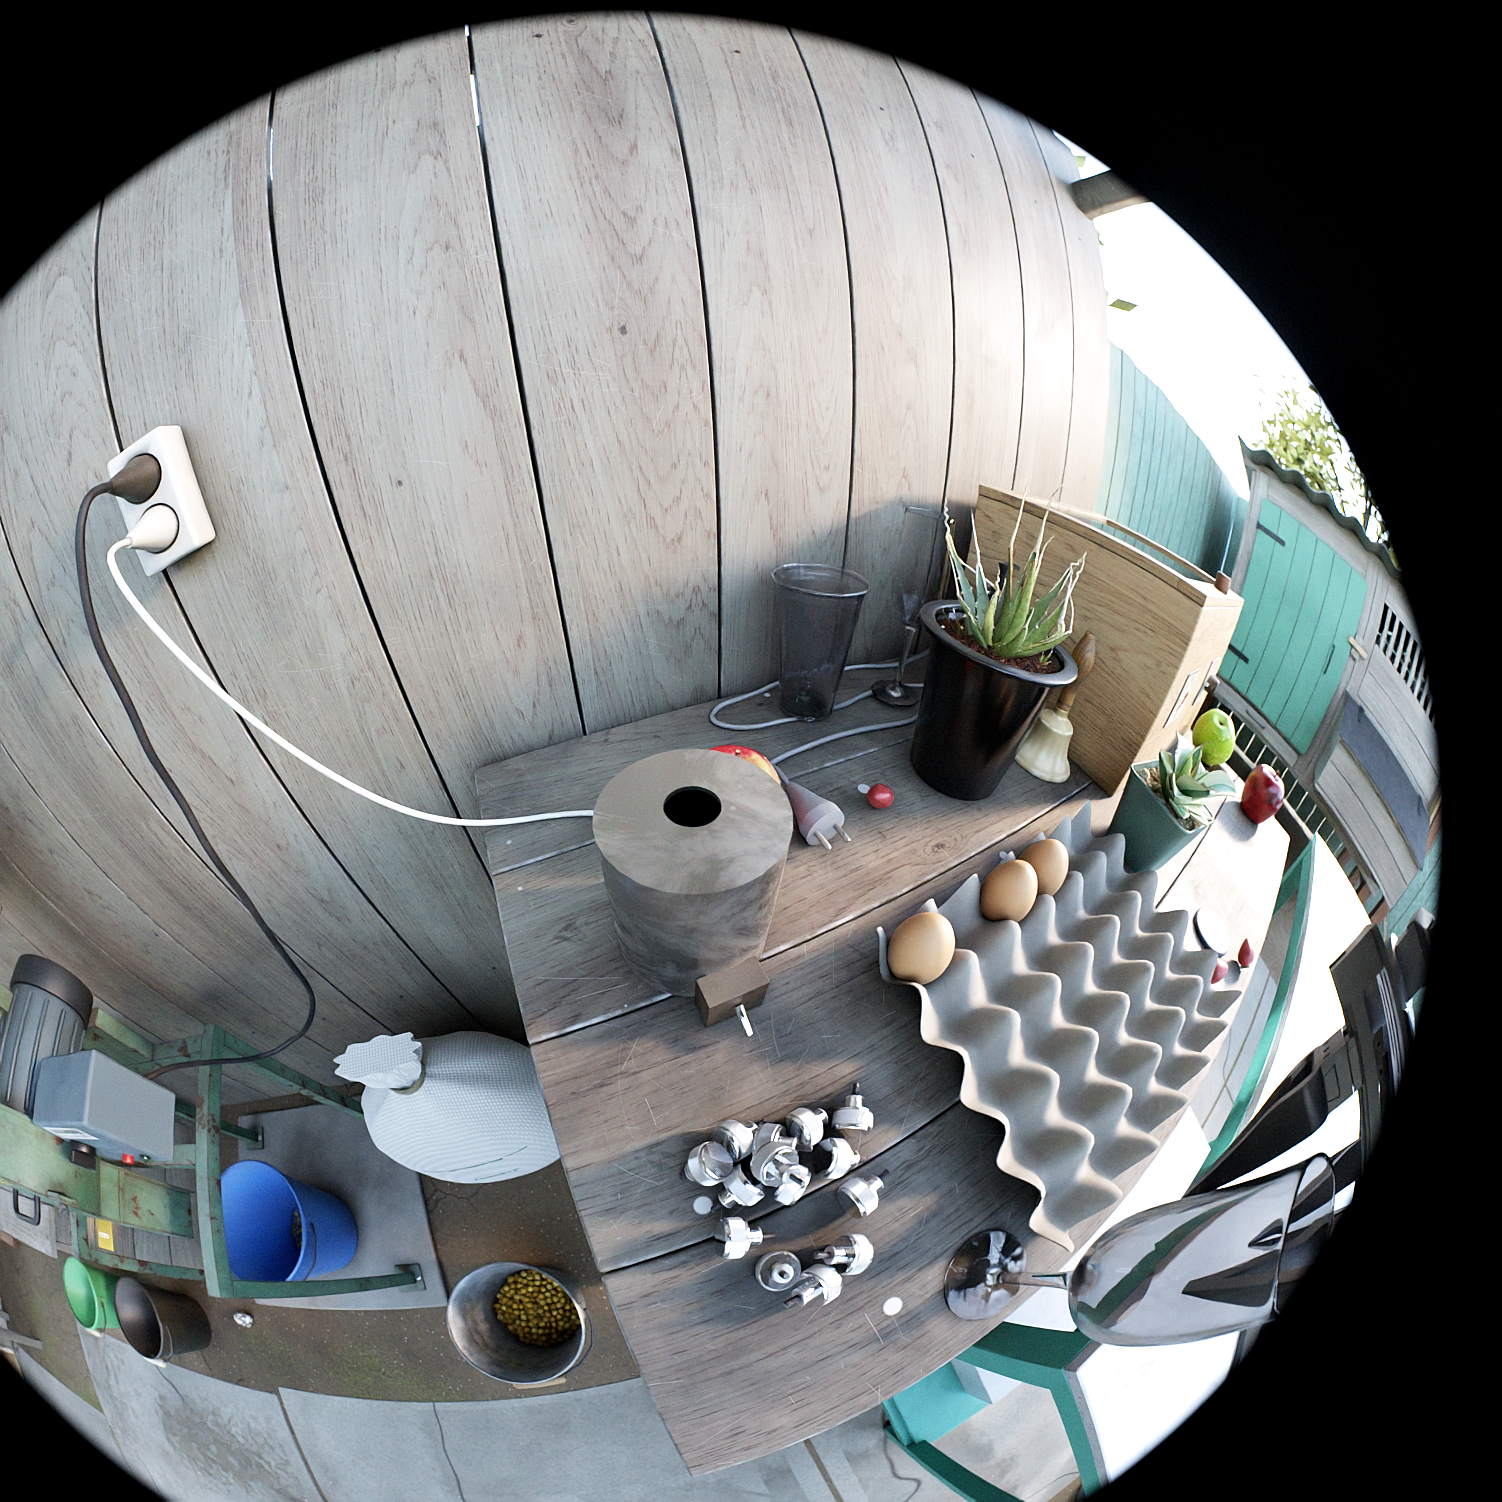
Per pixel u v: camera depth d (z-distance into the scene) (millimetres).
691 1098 256
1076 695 376
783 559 450
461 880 618
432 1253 682
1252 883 239
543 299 222
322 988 677
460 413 273
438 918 654
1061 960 247
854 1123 212
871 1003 279
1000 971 262
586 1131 248
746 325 267
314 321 174
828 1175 200
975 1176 188
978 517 406
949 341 280
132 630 264
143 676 294
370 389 234
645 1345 157
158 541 200
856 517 433
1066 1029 214
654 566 419
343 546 314
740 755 360
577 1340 511
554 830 416
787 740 469
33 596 179
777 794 249
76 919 401
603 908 356
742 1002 273
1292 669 550
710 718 499
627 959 309
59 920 385
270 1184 663
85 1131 190
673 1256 193
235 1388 323
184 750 359
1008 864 271
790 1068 260
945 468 404
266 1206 647
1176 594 213
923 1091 233
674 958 262
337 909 575
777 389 317
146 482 169
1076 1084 196
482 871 620
